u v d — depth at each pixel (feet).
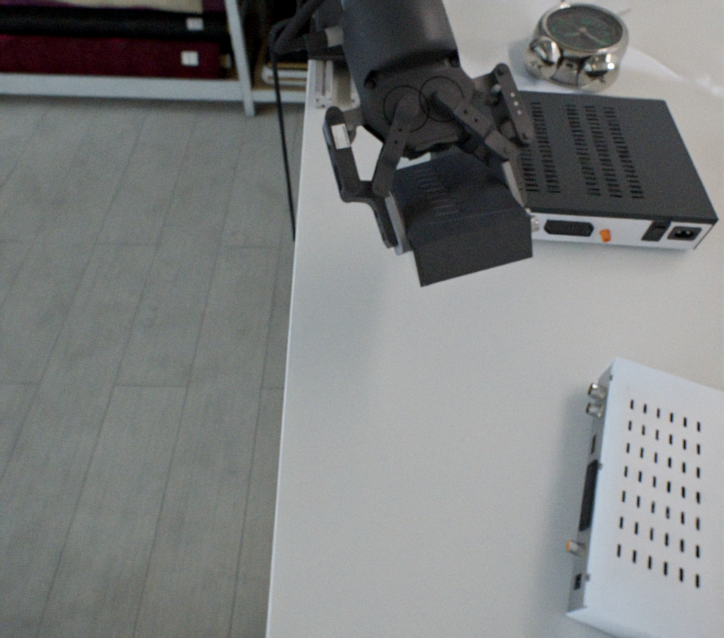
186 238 5.346
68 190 5.687
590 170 1.662
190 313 4.825
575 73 2.102
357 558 1.143
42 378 4.404
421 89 1.162
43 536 3.707
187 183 5.808
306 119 2.022
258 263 5.188
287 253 5.274
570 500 1.228
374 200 1.142
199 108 6.589
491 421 1.335
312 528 1.175
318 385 1.377
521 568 1.141
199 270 5.115
